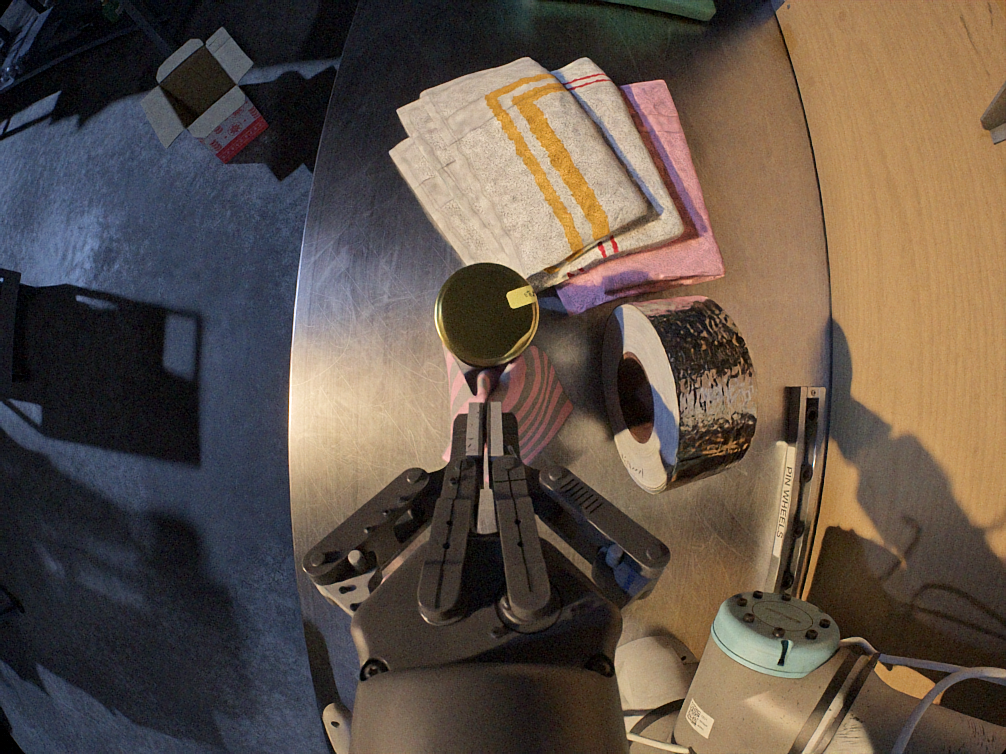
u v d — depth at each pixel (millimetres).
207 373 1101
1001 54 120
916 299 269
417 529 157
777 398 376
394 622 107
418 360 340
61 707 920
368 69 336
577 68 334
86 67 999
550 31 356
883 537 285
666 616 362
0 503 941
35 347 997
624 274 317
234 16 1096
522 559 121
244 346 1117
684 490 364
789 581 364
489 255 338
